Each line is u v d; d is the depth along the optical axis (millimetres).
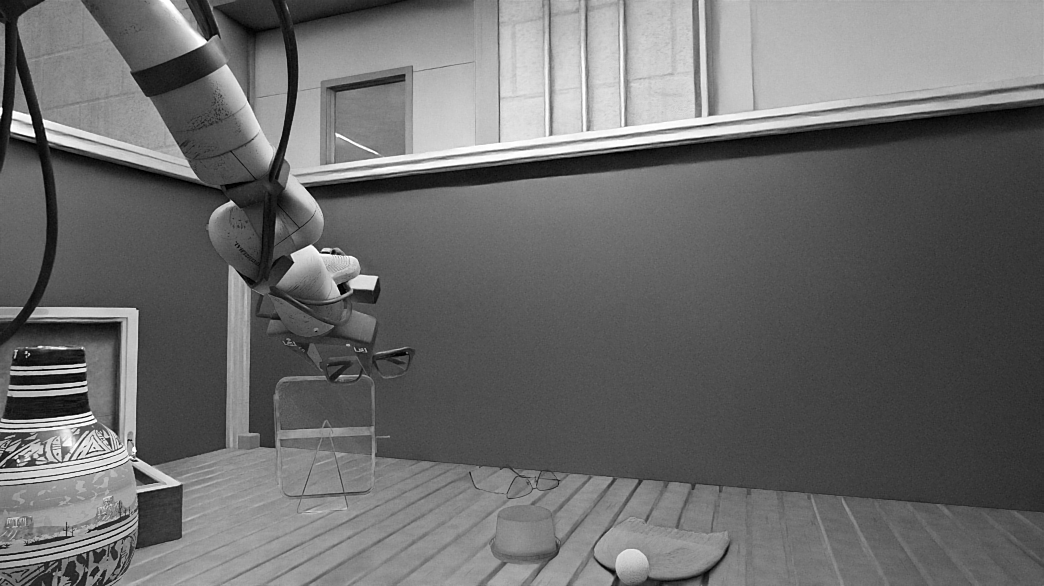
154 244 1398
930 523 938
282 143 513
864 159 1101
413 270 1435
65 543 610
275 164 527
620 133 1228
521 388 1322
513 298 1339
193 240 1497
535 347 1315
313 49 1980
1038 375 993
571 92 1506
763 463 1139
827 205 1120
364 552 843
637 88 1451
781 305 1140
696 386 1189
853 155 1108
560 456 1283
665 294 1220
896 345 1069
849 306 1099
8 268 1118
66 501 616
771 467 1133
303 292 654
